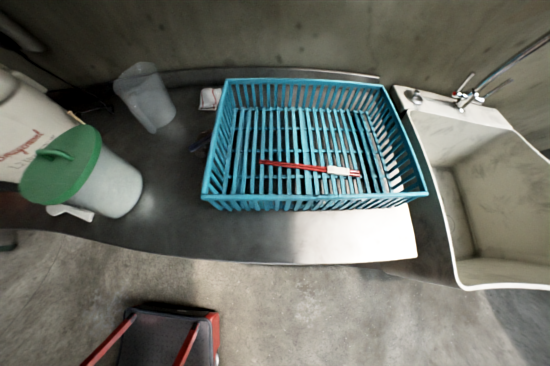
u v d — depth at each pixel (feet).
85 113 1.627
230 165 1.333
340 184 1.229
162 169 1.309
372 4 1.012
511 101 1.553
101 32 1.116
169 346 2.177
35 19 1.030
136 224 1.114
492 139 1.672
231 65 1.586
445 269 0.951
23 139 0.917
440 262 1.010
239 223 1.146
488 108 1.640
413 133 1.391
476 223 1.879
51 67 1.345
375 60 1.452
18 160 0.936
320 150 1.339
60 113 1.148
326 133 1.413
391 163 1.368
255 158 1.298
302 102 1.499
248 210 1.142
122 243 1.049
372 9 1.047
